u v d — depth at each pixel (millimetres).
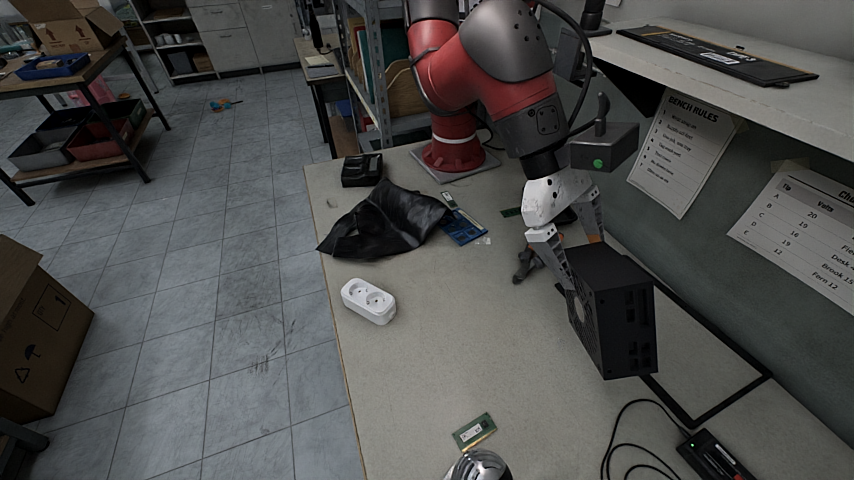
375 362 648
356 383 620
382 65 1090
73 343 1514
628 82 608
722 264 647
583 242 860
